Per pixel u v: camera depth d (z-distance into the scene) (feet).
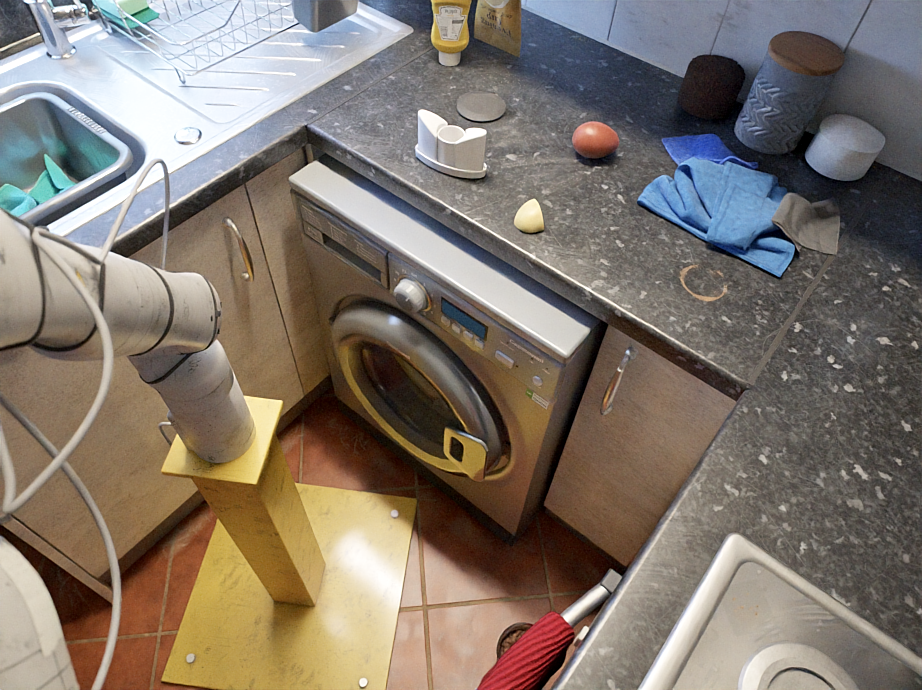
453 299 3.482
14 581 1.064
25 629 1.044
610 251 3.288
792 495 2.549
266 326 4.641
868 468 2.630
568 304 3.351
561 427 4.106
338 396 5.753
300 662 4.798
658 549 2.403
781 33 3.565
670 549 2.405
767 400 2.802
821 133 3.591
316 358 5.419
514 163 3.662
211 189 3.494
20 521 3.840
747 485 2.566
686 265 3.251
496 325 3.376
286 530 3.936
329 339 5.042
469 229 3.408
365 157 3.645
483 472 4.291
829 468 2.623
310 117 3.836
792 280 3.219
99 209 3.305
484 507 5.148
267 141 3.692
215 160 3.580
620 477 4.106
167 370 2.574
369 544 5.328
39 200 4.066
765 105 3.616
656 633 2.231
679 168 3.464
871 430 2.734
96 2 4.135
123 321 1.666
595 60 4.311
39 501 3.809
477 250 3.551
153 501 4.688
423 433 4.881
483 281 3.421
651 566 2.365
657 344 3.033
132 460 4.268
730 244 3.249
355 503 5.528
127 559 5.104
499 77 4.153
